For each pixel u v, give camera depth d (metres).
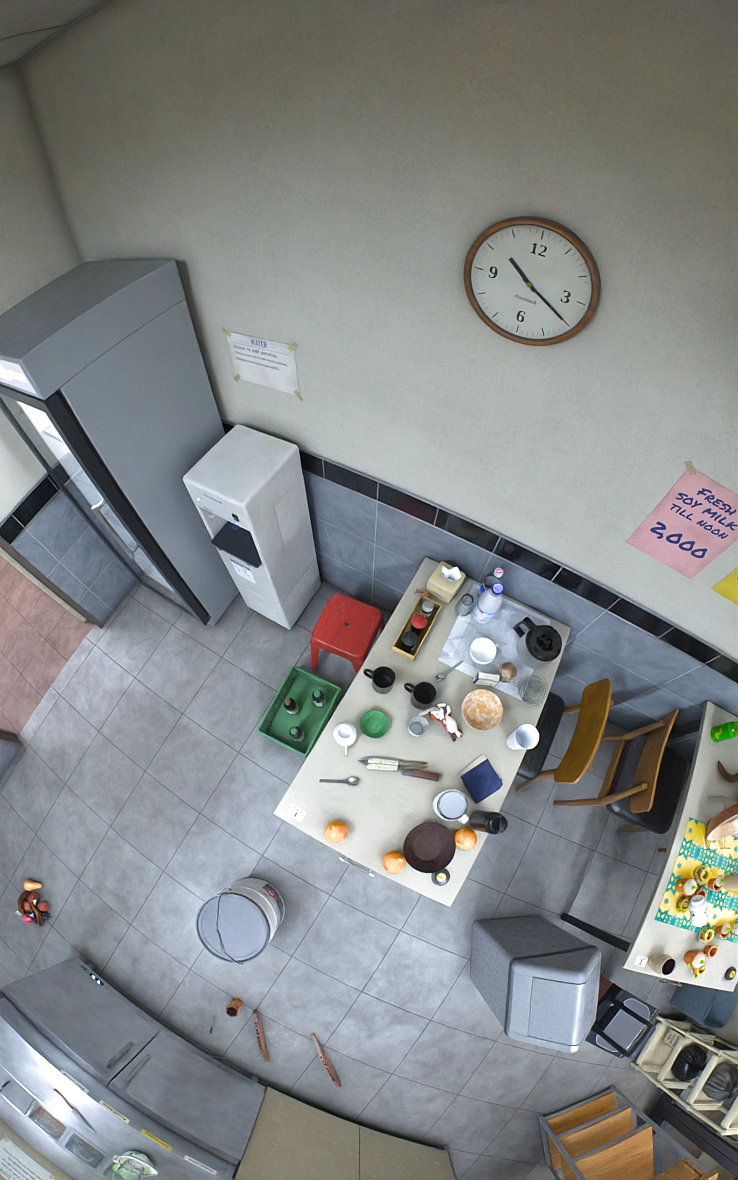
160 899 1.719
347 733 1.381
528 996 1.039
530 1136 1.023
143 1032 1.151
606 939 1.273
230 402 1.597
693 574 1.099
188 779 2.032
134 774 2.022
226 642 2.398
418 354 1.032
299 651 2.384
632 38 0.209
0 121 0.505
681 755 1.673
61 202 0.929
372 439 1.404
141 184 0.817
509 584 1.670
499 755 1.437
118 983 1.455
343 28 0.351
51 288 1.006
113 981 1.456
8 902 1.570
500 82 0.382
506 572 1.618
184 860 1.831
